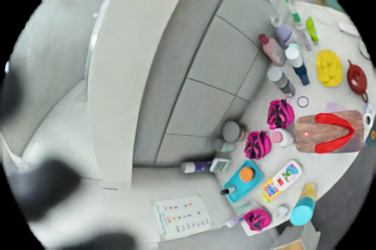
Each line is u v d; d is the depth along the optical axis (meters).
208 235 0.618
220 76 0.353
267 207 0.309
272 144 0.361
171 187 0.457
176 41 0.258
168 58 0.281
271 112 0.331
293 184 0.255
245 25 0.259
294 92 0.284
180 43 0.265
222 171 0.528
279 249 0.323
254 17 0.243
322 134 0.175
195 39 0.268
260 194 0.355
